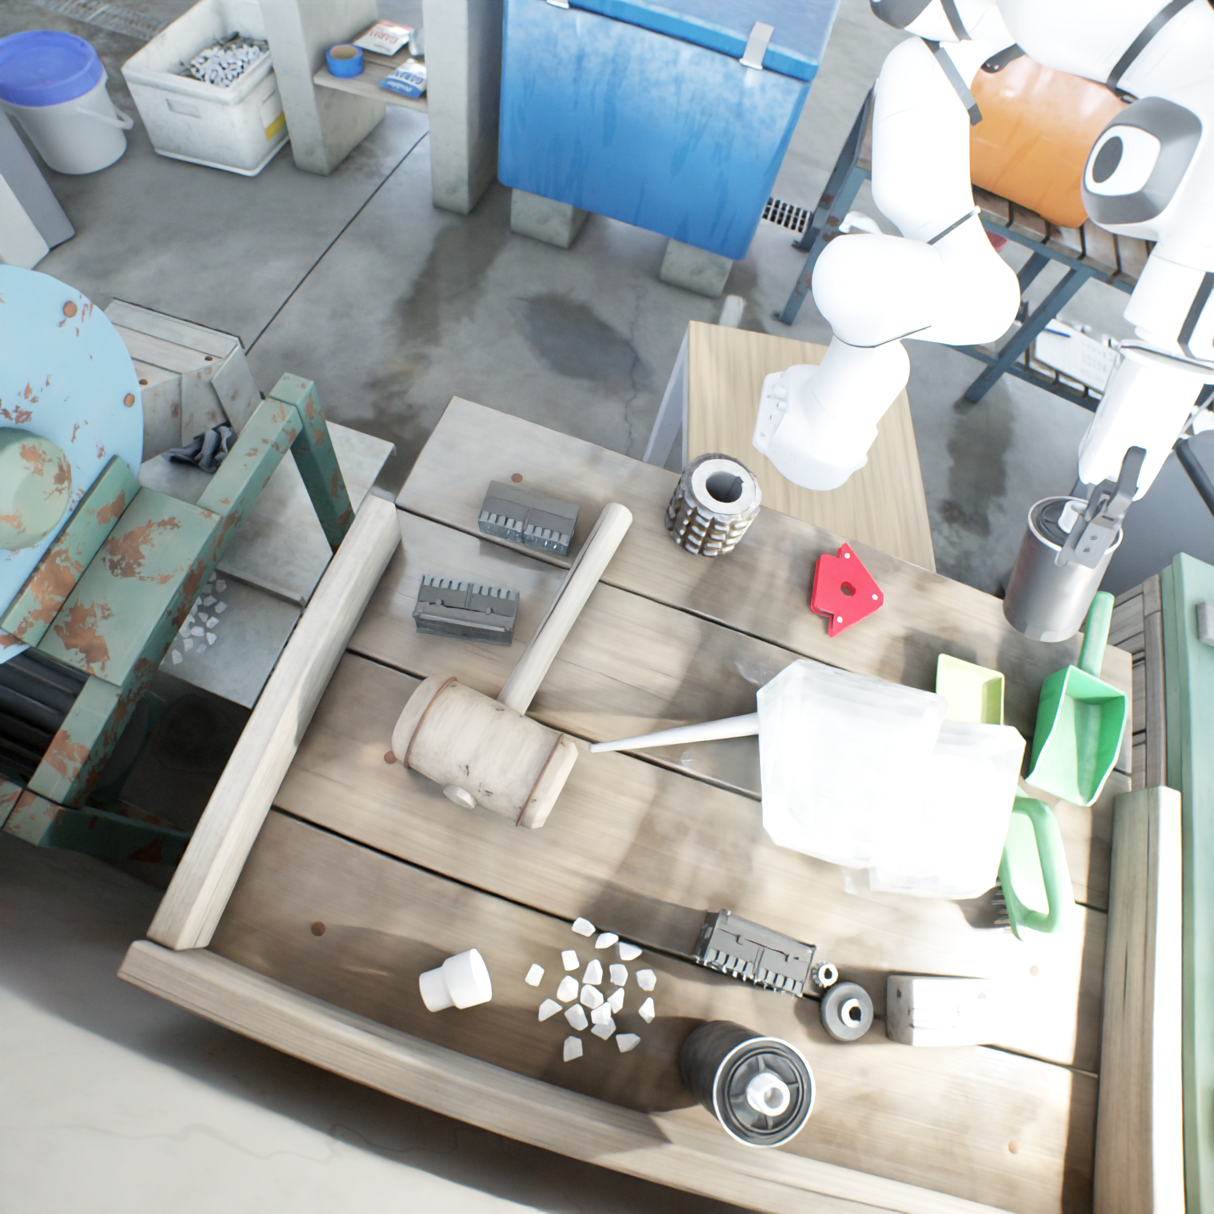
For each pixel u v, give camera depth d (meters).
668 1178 0.472
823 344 2.014
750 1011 0.609
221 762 1.336
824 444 0.978
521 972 0.598
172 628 0.677
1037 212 1.515
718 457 0.741
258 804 0.588
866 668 0.762
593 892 0.634
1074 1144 0.591
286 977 0.568
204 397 0.847
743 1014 0.607
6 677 0.796
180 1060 0.502
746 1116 0.471
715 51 1.364
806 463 1.019
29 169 1.600
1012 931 0.638
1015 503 1.886
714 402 1.092
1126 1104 0.575
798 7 1.401
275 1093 0.517
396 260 1.919
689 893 0.645
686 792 0.683
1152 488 1.286
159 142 1.942
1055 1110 0.602
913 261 0.718
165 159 1.985
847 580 0.786
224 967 0.529
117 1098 0.402
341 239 1.928
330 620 0.628
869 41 2.905
